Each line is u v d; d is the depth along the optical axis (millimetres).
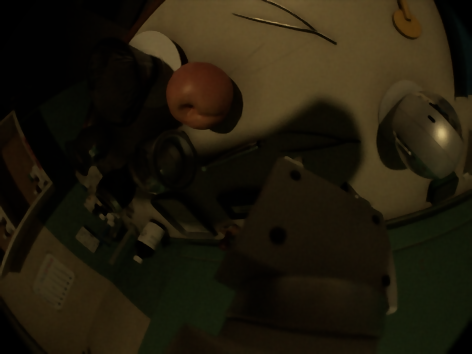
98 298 565
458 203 139
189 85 134
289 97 186
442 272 103
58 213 529
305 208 72
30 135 387
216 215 412
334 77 151
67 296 401
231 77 187
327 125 194
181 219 472
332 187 92
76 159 273
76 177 655
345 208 80
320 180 94
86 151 251
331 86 160
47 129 497
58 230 505
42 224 421
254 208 65
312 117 194
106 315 468
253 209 65
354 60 128
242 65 173
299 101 185
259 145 233
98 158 285
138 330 364
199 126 171
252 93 196
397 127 114
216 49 165
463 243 87
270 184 78
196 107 150
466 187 120
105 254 719
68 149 244
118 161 387
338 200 84
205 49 167
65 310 340
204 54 172
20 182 321
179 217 466
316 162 236
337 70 144
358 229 70
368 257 57
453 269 82
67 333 253
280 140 230
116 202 285
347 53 126
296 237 58
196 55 175
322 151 221
